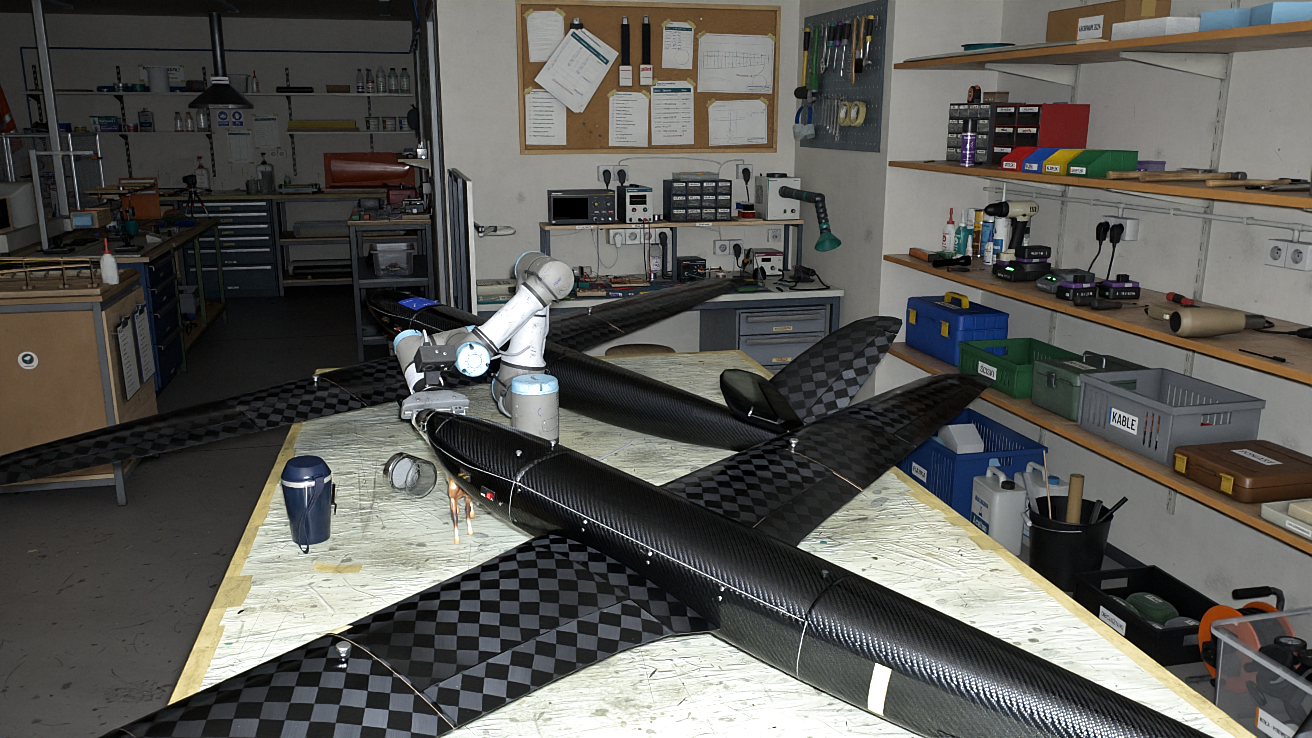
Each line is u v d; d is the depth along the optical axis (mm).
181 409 2040
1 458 1769
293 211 9709
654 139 5010
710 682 1313
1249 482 2560
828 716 1238
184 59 9200
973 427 4421
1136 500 3586
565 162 4950
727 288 3338
